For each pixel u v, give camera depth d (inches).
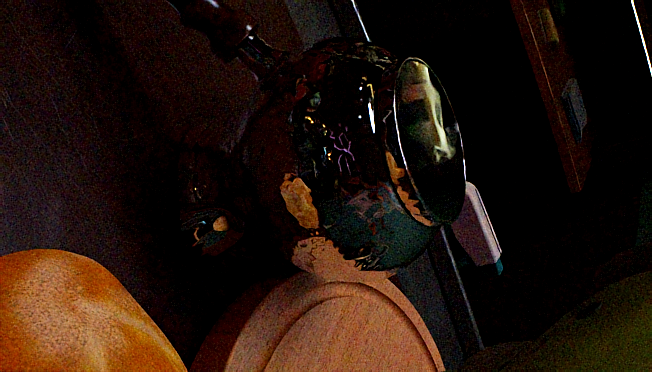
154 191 9.61
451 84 90.20
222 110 11.12
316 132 7.69
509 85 85.85
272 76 8.29
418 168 8.01
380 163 7.80
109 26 9.27
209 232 9.61
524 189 72.84
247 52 8.54
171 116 10.09
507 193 74.29
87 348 5.76
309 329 10.68
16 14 7.97
